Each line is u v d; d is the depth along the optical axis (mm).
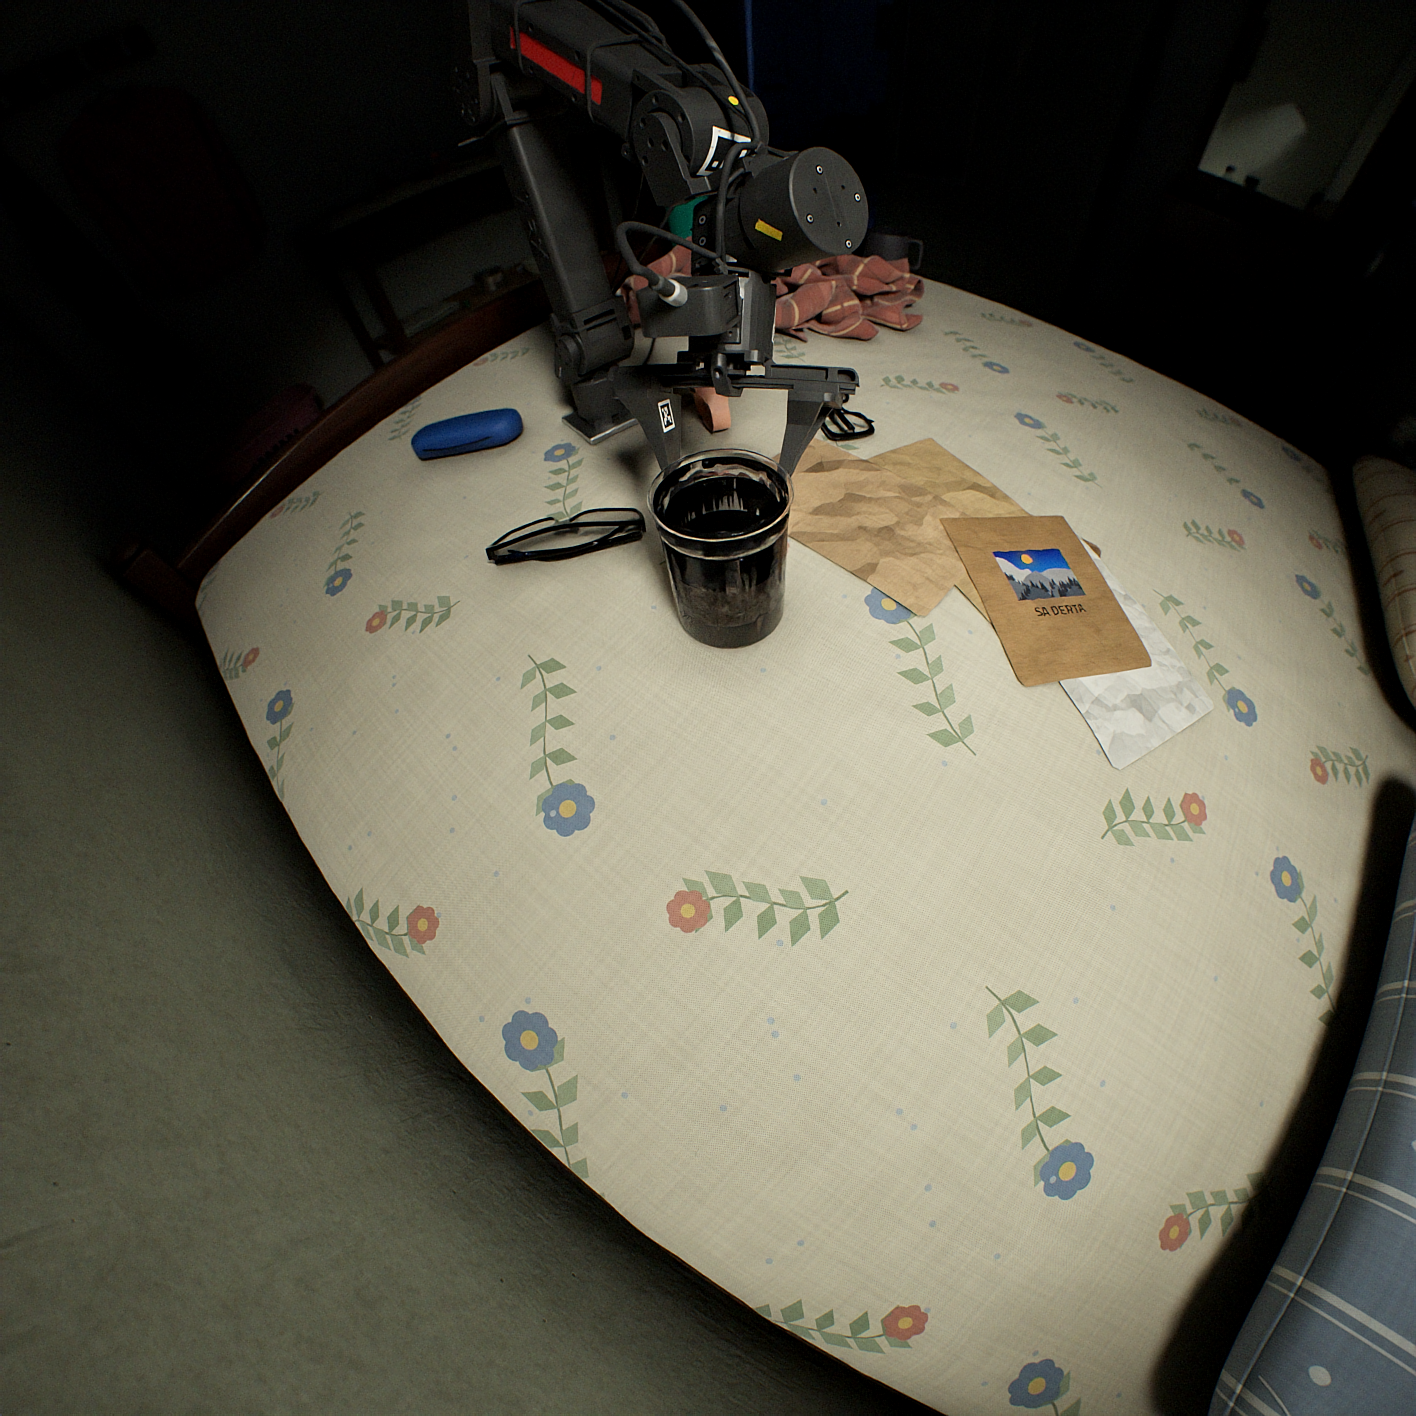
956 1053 260
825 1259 212
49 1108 85
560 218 317
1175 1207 188
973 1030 264
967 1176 225
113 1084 118
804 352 601
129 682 360
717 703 372
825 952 295
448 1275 172
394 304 1550
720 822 335
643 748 362
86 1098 102
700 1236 225
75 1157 82
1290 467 488
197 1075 163
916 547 420
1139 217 1198
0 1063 79
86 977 142
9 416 347
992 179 1197
